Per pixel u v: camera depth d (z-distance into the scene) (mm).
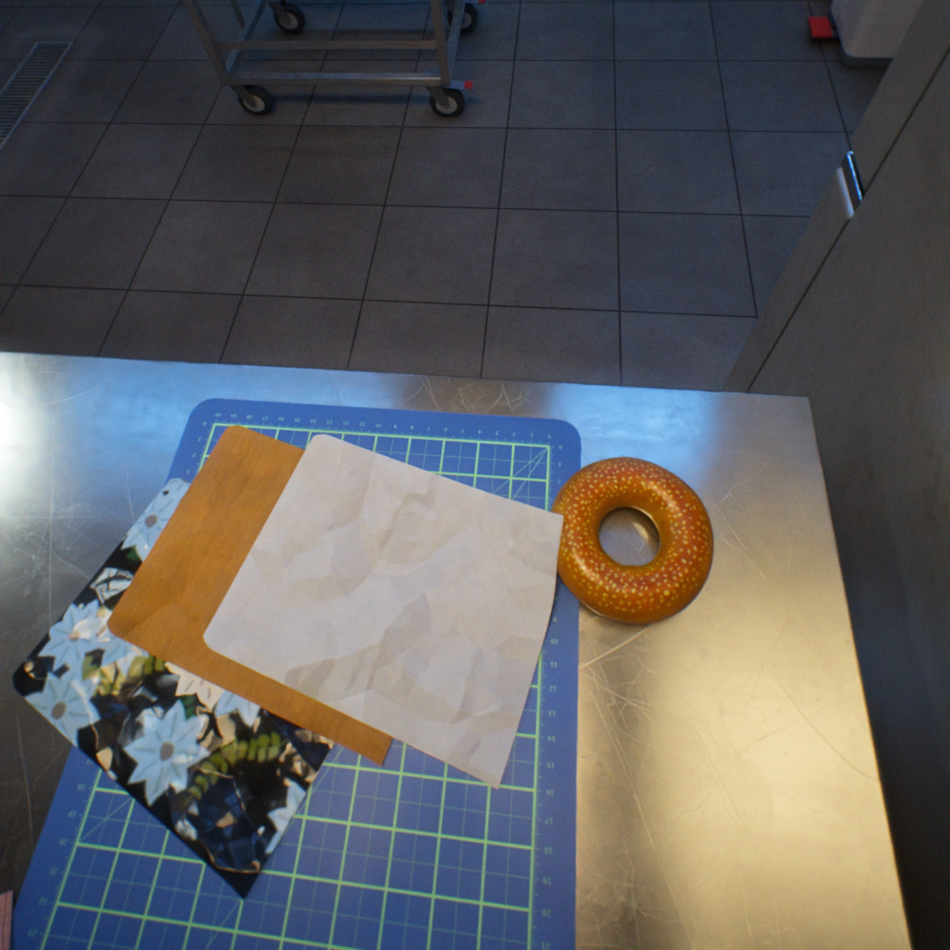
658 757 386
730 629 419
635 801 376
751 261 1599
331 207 1791
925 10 462
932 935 403
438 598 437
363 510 472
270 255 1715
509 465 485
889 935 339
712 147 1812
